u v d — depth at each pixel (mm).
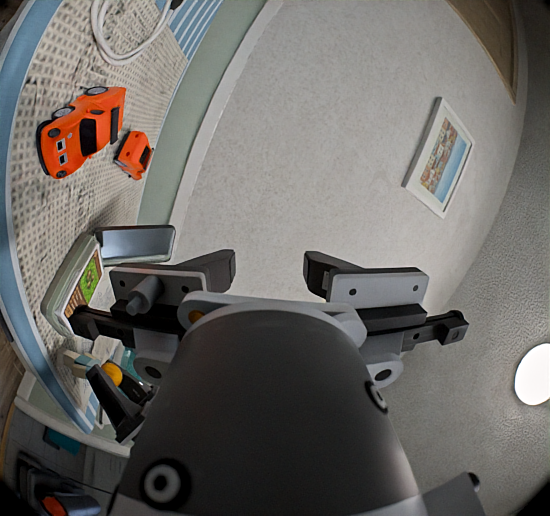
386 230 641
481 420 479
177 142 423
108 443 637
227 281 132
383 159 535
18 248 83
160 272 76
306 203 550
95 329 69
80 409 185
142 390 200
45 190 105
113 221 282
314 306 61
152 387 223
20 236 84
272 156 482
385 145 518
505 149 612
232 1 288
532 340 430
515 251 641
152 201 466
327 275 123
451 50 391
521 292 564
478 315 758
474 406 558
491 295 721
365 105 461
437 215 658
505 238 708
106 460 1227
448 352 840
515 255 637
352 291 77
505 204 726
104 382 142
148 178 441
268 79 401
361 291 77
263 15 316
